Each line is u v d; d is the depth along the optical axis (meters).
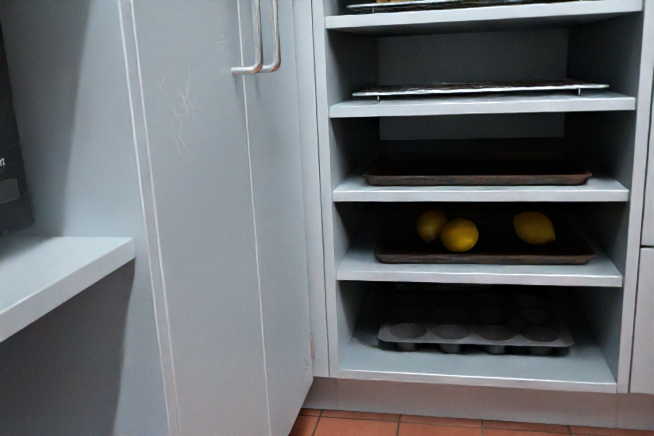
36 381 0.591
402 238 1.282
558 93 1.111
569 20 1.129
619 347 1.041
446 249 1.197
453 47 1.611
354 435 1.152
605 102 0.963
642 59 0.928
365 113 1.036
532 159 1.276
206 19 0.652
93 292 0.555
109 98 0.507
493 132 1.644
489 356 1.171
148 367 0.563
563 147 1.439
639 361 1.039
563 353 1.169
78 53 0.502
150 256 0.537
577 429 1.140
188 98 0.610
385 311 1.315
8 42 0.511
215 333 0.682
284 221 0.948
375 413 1.220
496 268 1.087
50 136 0.525
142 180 0.523
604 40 1.163
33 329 0.577
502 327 1.220
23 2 0.501
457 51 1.612
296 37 1.015
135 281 0.544
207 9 0.655
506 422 1.171
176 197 0.586
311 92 1.032
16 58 0.514
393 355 1.191
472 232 1.129
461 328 1.230
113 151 0.518
